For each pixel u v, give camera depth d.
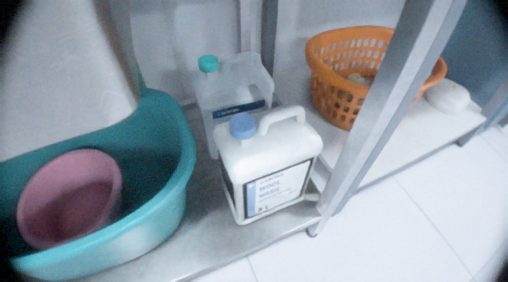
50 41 0.132
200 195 0.633
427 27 0.234
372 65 1.031
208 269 0.528
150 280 0.495
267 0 0.714
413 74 0.290
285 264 0.682
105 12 0.151
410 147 0.731
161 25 0.695
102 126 0.194
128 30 0.263
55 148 0.586
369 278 0.656
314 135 0.449
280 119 0.429
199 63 0.519
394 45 0.274
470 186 0.856
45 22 0.123
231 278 0.654
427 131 0.779
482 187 0.853
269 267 0.676
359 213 0.788
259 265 0.679
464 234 0.733
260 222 0.589
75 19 0.132
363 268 0.675
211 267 0.525
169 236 0.560
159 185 0.642
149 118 0.616
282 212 0.608
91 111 0.180
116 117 0.196
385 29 0.838
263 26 0.795
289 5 0.821
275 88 0.904
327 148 0.721
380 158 0.701
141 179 0.652
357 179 0.592
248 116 0.415
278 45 0.926
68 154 0.564
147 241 0.483
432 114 0.837
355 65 0.936
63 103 0.164
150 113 0.603
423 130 0.781
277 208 0.586
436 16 0.227
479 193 0.835
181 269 0.513
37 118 0.162
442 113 0.843
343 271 0.670
